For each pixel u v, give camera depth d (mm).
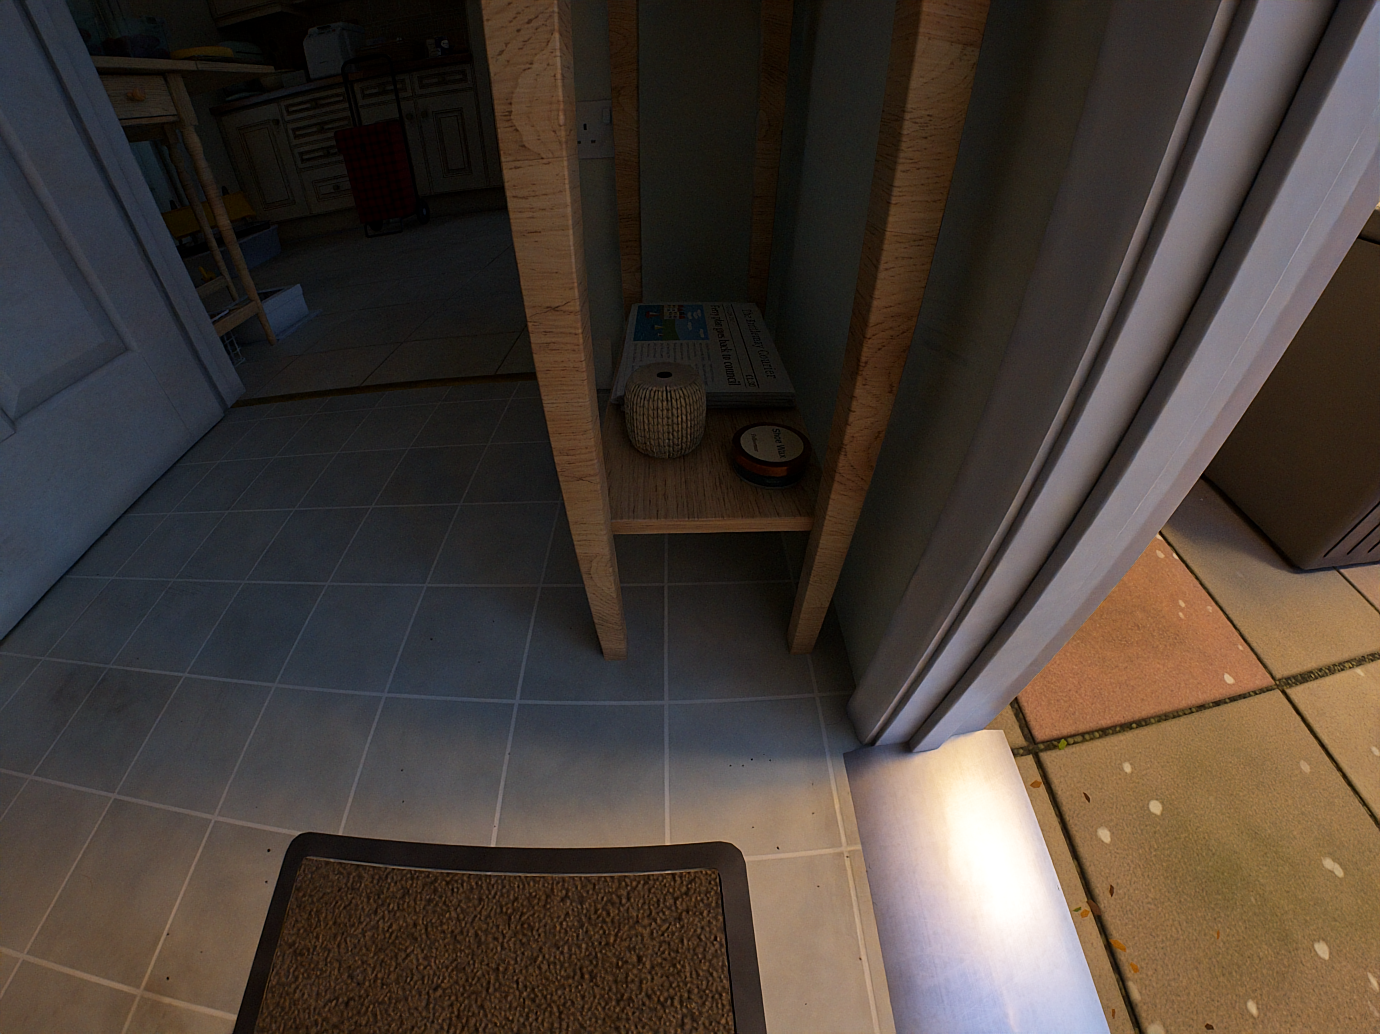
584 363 281
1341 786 357
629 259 686
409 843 351
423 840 356
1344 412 517
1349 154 97
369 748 410
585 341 278
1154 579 603
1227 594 581
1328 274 137
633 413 433
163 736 379
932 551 303
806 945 316
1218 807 364
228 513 642
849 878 354
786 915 334
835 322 531
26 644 425
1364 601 565
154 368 672
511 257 1714
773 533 651
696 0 507
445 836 361
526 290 245
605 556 394
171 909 271
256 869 311
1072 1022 251
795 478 432
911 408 361
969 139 241
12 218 400
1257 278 131
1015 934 303
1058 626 313
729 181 687
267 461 746
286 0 1808
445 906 316
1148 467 196
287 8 1832
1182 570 618
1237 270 130
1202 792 378
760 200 635
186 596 517
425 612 535
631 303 734
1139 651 514
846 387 316
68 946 229
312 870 317
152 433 680
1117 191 139
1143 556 638
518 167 201
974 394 274
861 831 382
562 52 172
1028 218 205
